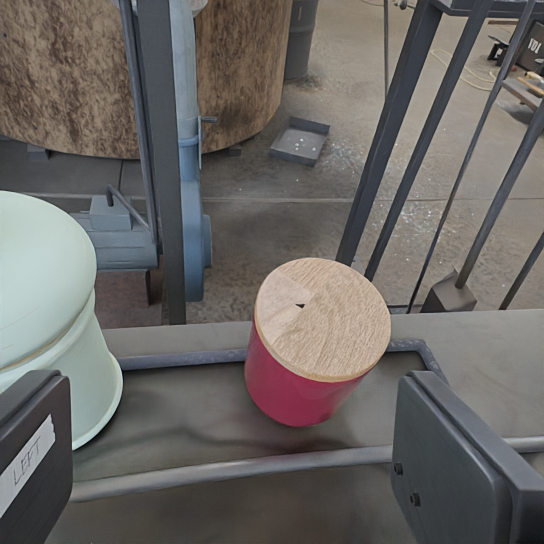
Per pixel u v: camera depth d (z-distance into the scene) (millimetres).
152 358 416
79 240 250
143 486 329
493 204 931
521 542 63
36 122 1741
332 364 303
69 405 95
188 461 363
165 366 420
